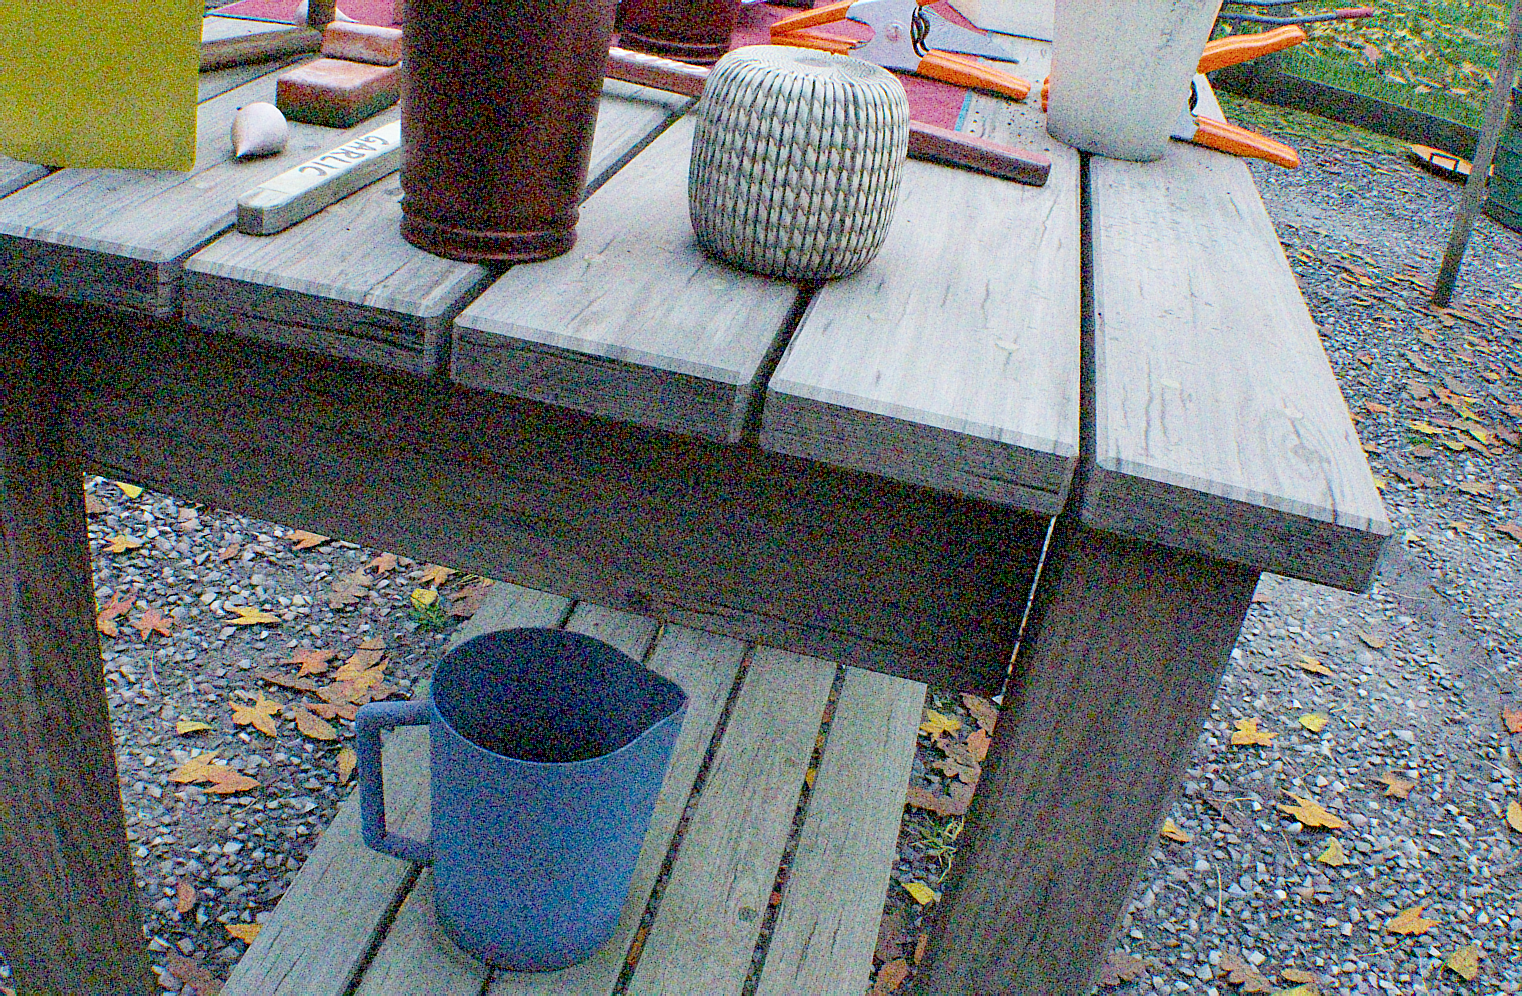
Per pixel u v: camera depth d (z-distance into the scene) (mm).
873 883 1062
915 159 688
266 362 544
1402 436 2663
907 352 477
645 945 976
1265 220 701
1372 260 3697
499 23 447
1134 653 478
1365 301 3389
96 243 472
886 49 843
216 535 1807
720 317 480
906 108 506
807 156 487
